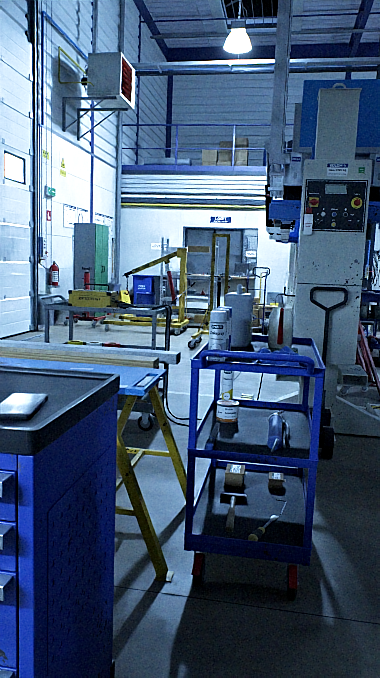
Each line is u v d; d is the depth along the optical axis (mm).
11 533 905
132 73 10126
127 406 2807
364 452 3731
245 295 2451
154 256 13365
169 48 17555
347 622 1935
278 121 4689
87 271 10001
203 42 17105
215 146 17809
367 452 3734
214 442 2127
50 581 972
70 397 1131
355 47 15326
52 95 9382
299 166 4670
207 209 12992
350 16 15006
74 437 1053
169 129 17990
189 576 2180
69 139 10219
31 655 929
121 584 2109
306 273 3570
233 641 1815
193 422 2006
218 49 17299
